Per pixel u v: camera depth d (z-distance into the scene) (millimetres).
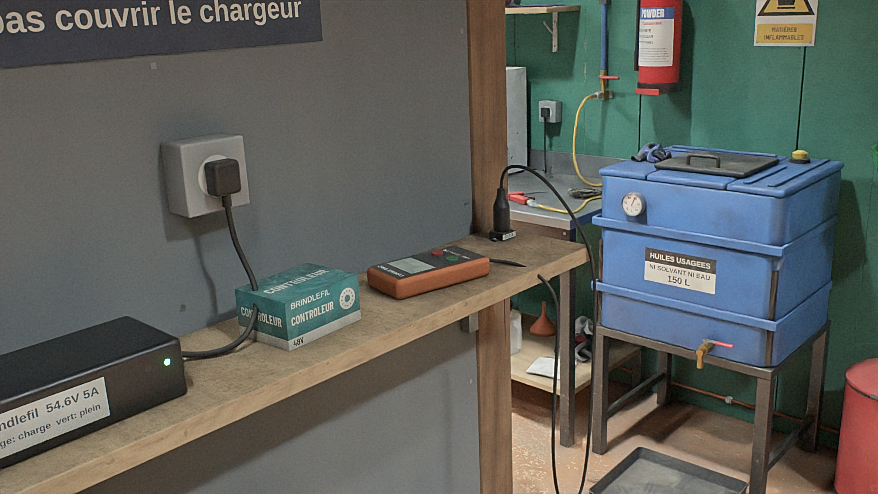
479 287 1146
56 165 876
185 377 903
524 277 1195
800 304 2571
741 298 2499
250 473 1138
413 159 1273
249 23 1017
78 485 738
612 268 2786
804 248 2527
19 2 820
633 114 3225
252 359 942
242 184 997
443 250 1216
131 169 938
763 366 2514
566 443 3070
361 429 1287
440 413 1426
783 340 2524
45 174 869
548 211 2906
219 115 1010
